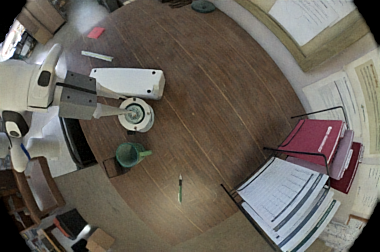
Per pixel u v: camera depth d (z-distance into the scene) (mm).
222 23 602
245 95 555
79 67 536
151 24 581
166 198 491
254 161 525
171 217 481
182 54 563
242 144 530
